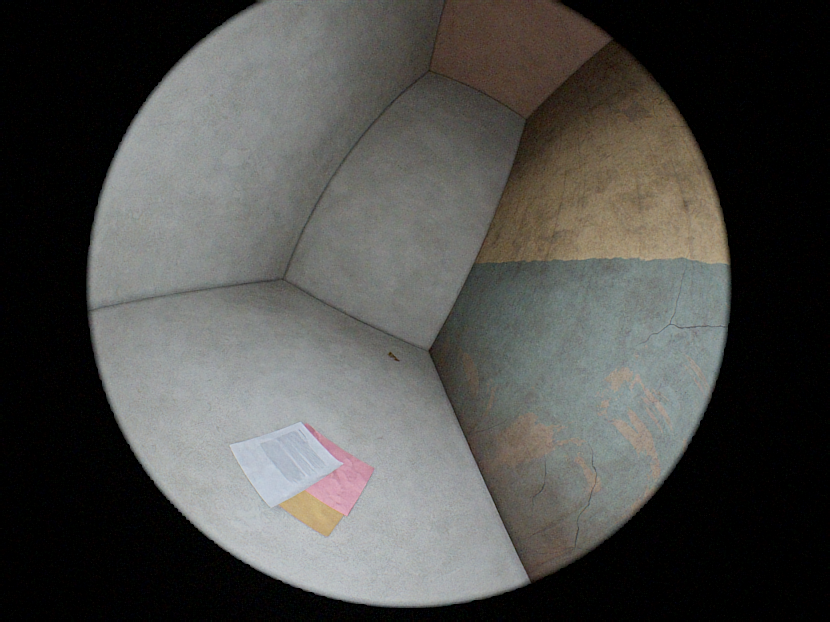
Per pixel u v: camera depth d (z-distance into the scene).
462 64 1.179
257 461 0.210
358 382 0.847
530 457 0.348
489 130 1.661
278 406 0.443
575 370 0.407
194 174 0.312
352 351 1.127
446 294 1.798
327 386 0.699
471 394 0.881
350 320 1.636
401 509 0.255
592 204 0.525
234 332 0.600
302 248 1.648
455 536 0.157
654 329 0.167
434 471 0.448
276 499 0.136
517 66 0.835
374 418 0.645
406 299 1.773
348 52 0.489
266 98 0.395
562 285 0.631
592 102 0.369
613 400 0.216
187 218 0.384
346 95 0.889
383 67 0.877
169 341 0.246
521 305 0.865
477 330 1.180
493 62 0.947
